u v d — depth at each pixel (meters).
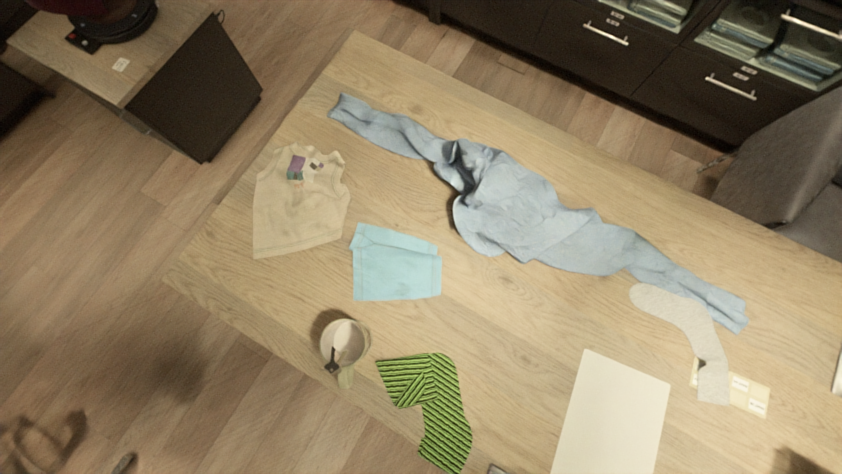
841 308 0.846
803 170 1.179
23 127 1.995
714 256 0.878
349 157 0.946
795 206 1.124
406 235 0.886
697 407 0.785
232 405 1.617
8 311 1.725
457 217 0.861
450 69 2.119
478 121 0.978
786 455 0.762
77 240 1.821
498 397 0.788
